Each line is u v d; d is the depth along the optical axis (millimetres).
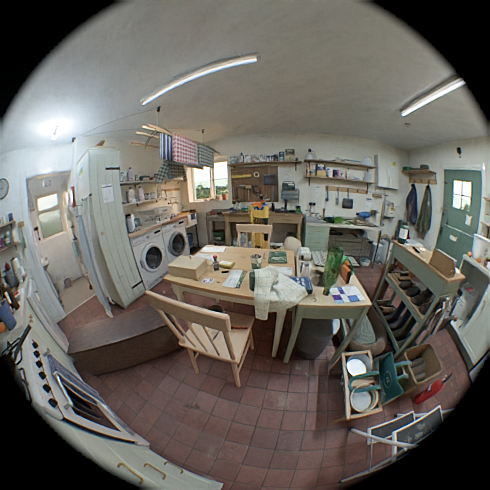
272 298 761
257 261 1010
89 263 1076
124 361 717
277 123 1986
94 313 1241
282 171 2622
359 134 1796
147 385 655
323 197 2555
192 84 894
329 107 1244
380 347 705
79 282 1808
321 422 388
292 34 308
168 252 2347
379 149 1853
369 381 445
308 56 503
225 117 1752
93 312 1251
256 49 504
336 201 2472
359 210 2398
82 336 582
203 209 3332
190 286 905
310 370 835
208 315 474
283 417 497
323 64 550
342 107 1156
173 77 720
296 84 927
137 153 1989
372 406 270
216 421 485
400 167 1781
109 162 1143
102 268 1352
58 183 1339
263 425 455
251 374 875
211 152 2095
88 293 1586
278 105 1409
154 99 968
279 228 2994
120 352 699
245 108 1514
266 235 1951
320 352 912
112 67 299
